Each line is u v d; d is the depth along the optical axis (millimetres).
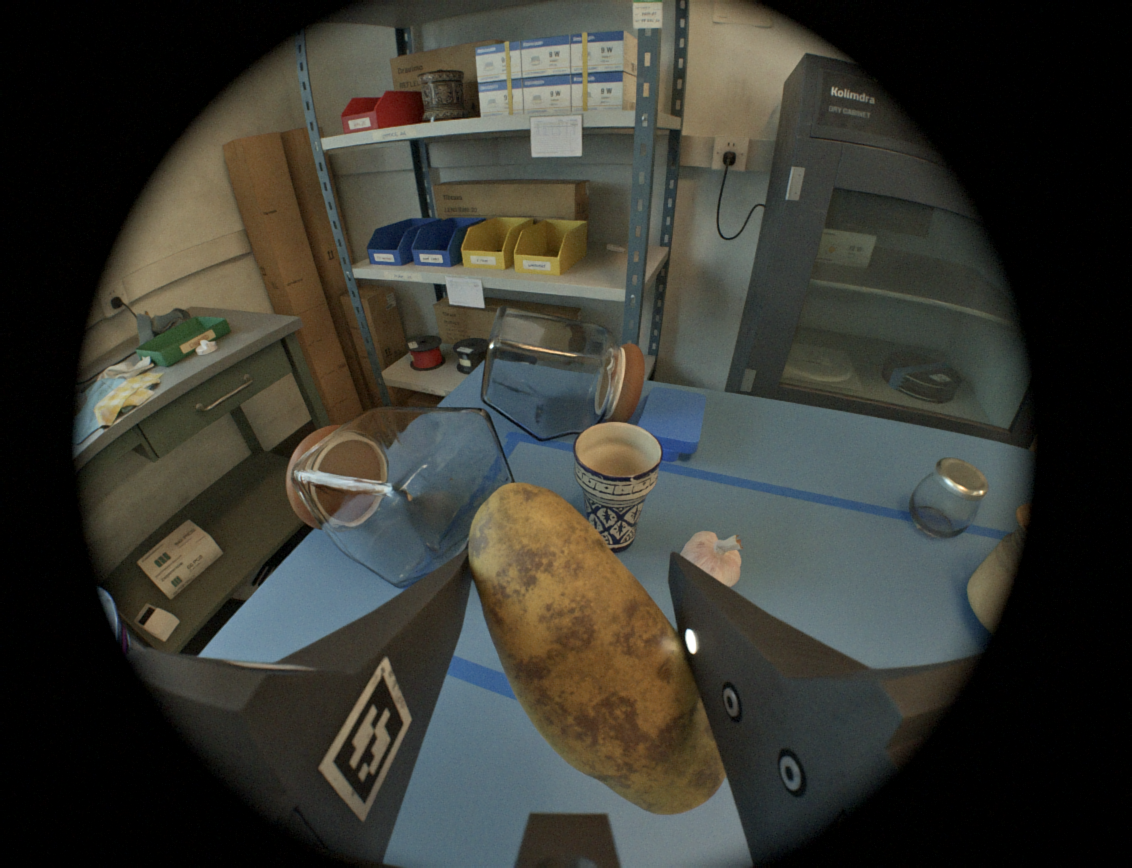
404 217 1510
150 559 1051
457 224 1230
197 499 1370
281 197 1288
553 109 812
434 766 276
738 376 960
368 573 411
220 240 1282
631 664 95
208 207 1226
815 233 637
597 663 95
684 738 92
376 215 1546
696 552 378
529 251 1076
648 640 98
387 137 882
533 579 101
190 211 1172
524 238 1034
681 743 92
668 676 97
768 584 387
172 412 832
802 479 500
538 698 99
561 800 258
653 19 593
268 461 1533
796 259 672
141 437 780
